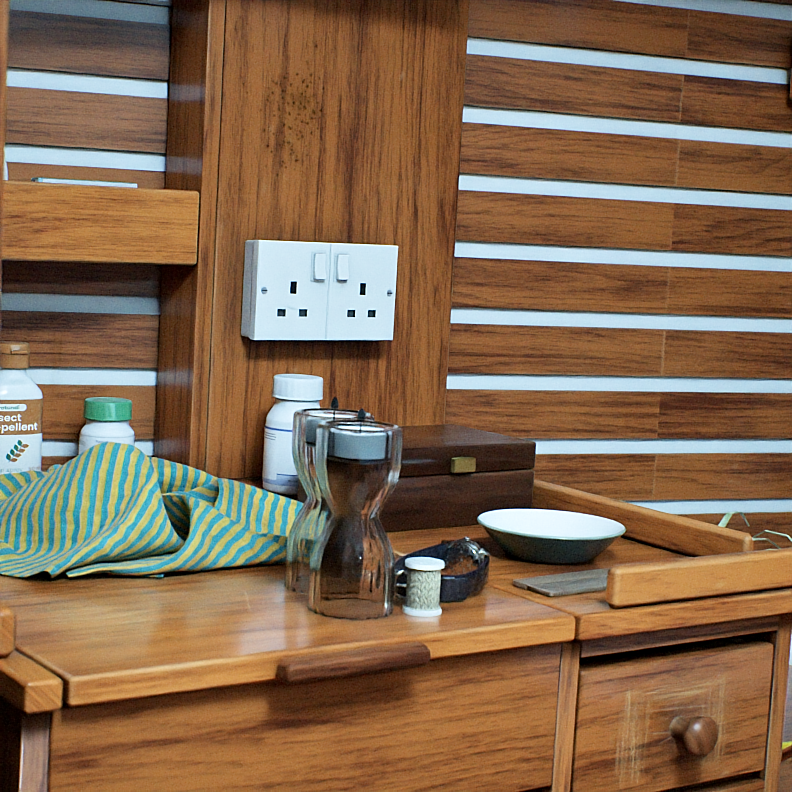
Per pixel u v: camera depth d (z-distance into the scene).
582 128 1.679
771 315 1.785
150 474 1.164
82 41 1.477
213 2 1.447
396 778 1.022
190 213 1.459
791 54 1.754
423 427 1.442
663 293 1.731
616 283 1.709
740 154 1.746
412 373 1.614
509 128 1.643
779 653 1.207
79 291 1.503
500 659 1.057
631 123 1.700
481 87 1.626
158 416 1.535
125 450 1.175
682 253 1.741
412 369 1.613
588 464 1.723
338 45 1.522
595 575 1.178
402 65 1.564
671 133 1.719
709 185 1.736
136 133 1.505
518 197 1.656
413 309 1.605
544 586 1.137
